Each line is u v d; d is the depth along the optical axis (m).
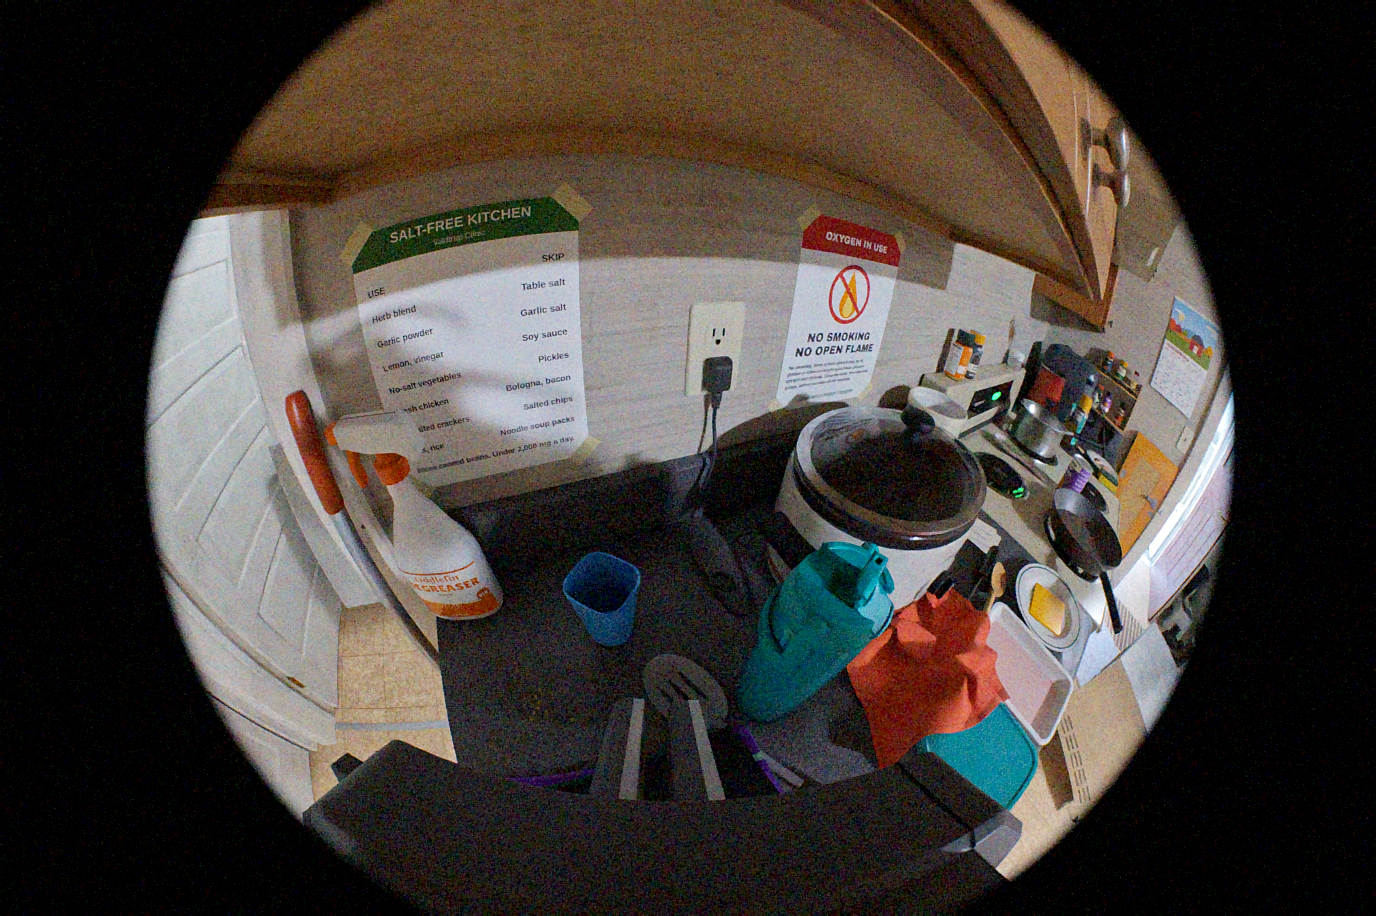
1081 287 0.242
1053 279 0.325
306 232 0.149
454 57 0.063
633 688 0.323
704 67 0.112
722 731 0.268
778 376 0.490
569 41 0.077
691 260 0.349
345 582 0.961
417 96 0.085
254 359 0.158
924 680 0.299
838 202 0.373
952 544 0.310
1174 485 0.492
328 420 0.236
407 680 0.890
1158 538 1.177
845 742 0.268
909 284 0.509
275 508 0.720
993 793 0.134
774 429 0.545
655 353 0.393
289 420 0.190
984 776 0.155
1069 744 0.459
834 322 0.480
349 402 0.255
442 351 0.285
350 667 0.823
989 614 0.357
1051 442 0.704
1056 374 0.825
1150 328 0.544
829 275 0.431
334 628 0.890
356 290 0.210
